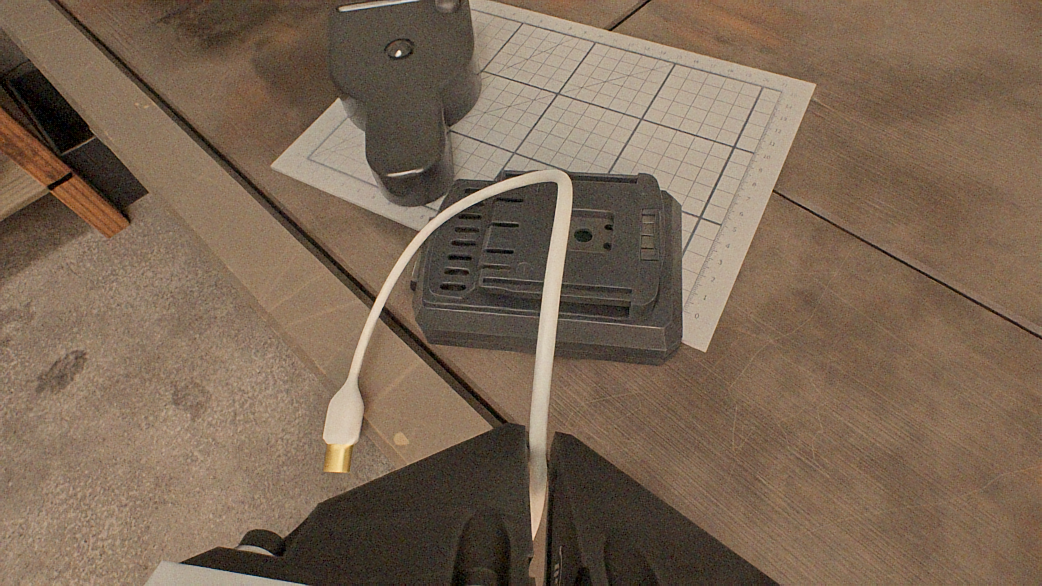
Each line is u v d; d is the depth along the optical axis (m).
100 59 0.365
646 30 0.340
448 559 0.073
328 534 0.072
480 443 0.112
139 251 1.509
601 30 0.337
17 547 1.122
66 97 0.351
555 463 0.118
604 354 0.215
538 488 0.123
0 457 1.226
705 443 0.207
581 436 0.212
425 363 0.233
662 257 0.202
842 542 0.187
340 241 0.269
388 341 0.240
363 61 0.290
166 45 0.366
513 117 0.302
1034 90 0.291
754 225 0.254
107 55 0.369
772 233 0.254
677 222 0.230
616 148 0.285
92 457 1.211
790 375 0.219
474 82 0.300
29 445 1.236
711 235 0.252
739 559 0.088
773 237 0.253
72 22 0.393
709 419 0.212
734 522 0.192
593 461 0.115
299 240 0.274
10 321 1.416
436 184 0.267
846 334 0.226
